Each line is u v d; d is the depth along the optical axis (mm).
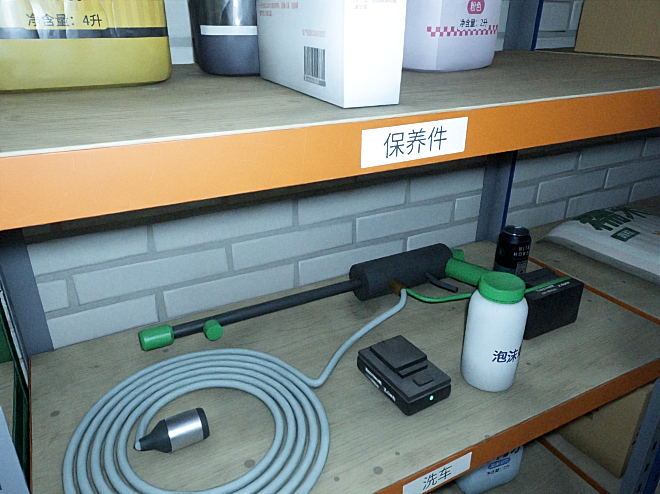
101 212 304
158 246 813
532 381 715
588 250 1044
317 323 842
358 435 622
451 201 1086
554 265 1040
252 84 524
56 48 450
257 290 934
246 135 329
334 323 843
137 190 310
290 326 834
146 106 402
